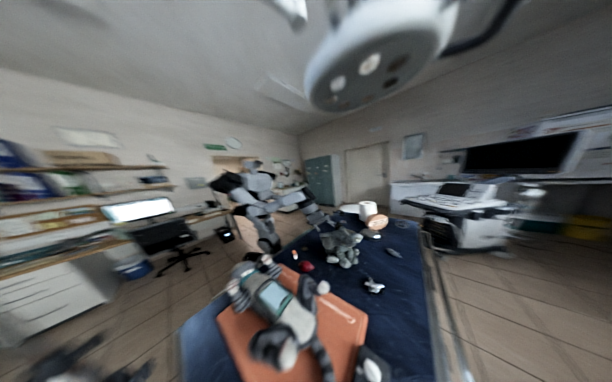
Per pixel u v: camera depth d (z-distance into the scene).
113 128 1.433
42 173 1.173
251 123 2.581
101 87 1.310
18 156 1.036
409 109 2.051
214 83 1.429
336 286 0.465
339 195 3.332
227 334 0.348
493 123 1.614
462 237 1.133
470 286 0.935
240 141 2.512
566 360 0.571
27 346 0.194
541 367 0.560
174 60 1.118
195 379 0.282
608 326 0.658
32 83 1.113
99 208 1.399
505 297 0.840
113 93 1.405
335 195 3.141
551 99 1.347
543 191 1.558
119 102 1.449
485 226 1.097
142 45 0.974
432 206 1.136
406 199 1.420
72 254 1.013
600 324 0.669
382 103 2.240
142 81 1.294
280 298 0.354
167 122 1.744
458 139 1.834
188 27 0.896
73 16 0.777
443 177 2.070
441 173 2.069
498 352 0.615
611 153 1.056
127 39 0.925
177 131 1.826
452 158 1.935
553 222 1.348
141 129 1.582
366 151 2.765
